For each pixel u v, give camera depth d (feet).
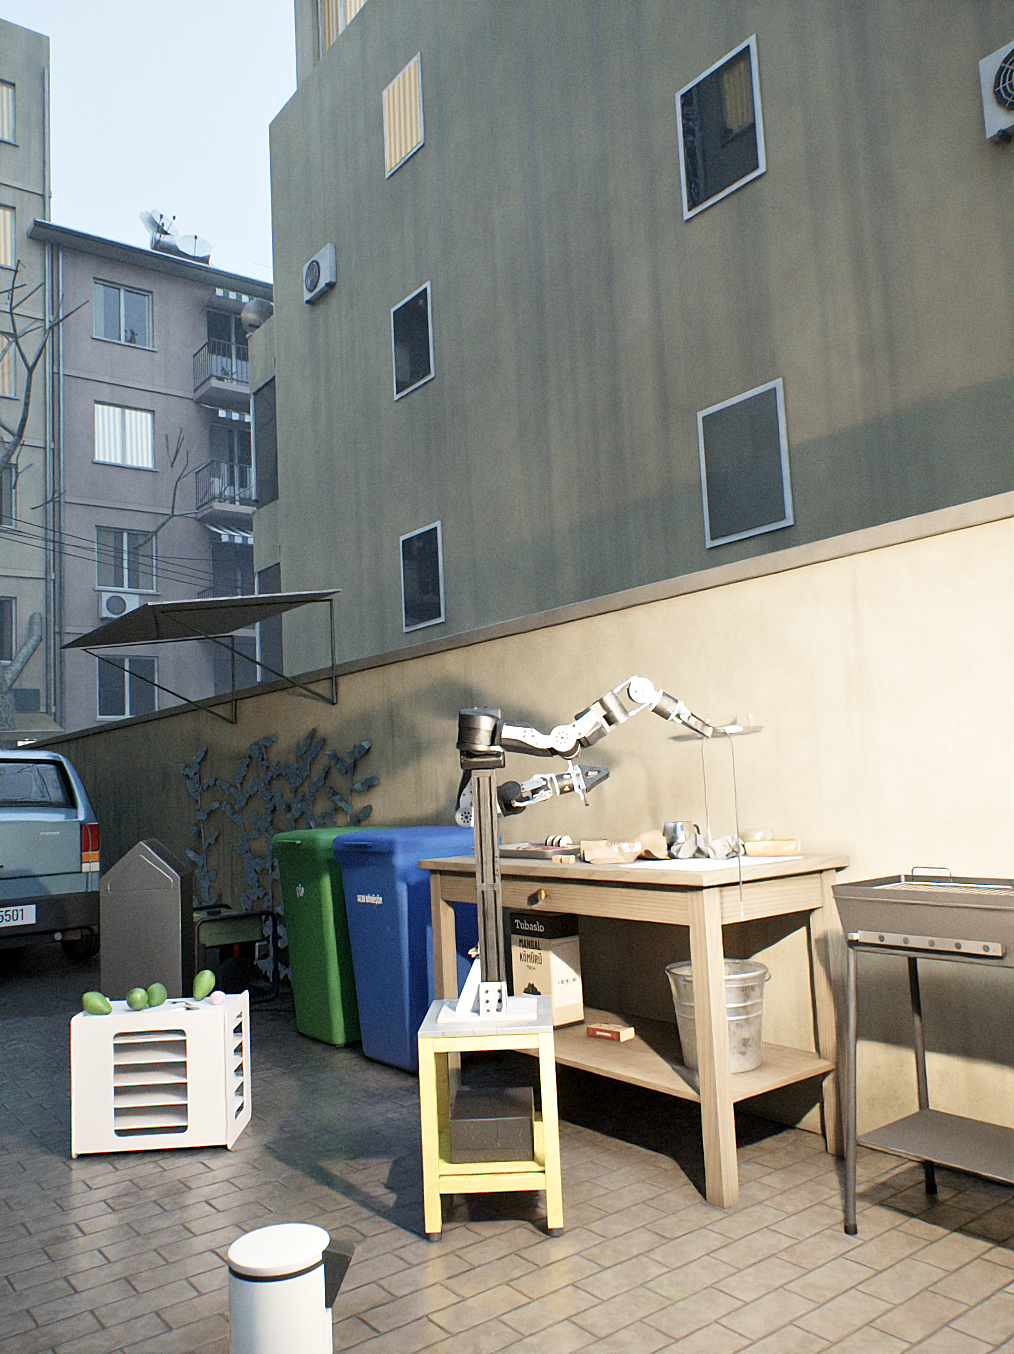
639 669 11.809
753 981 9.110
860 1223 7.817
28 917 20.748
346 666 17.161
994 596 8.543
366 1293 7.100
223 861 21.272
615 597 12.054
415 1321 6.694
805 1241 7.562
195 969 16.758
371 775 16.565
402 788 15.812
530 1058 12.988
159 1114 10.488
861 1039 9.441
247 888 20.295
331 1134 10.456
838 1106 9.220
